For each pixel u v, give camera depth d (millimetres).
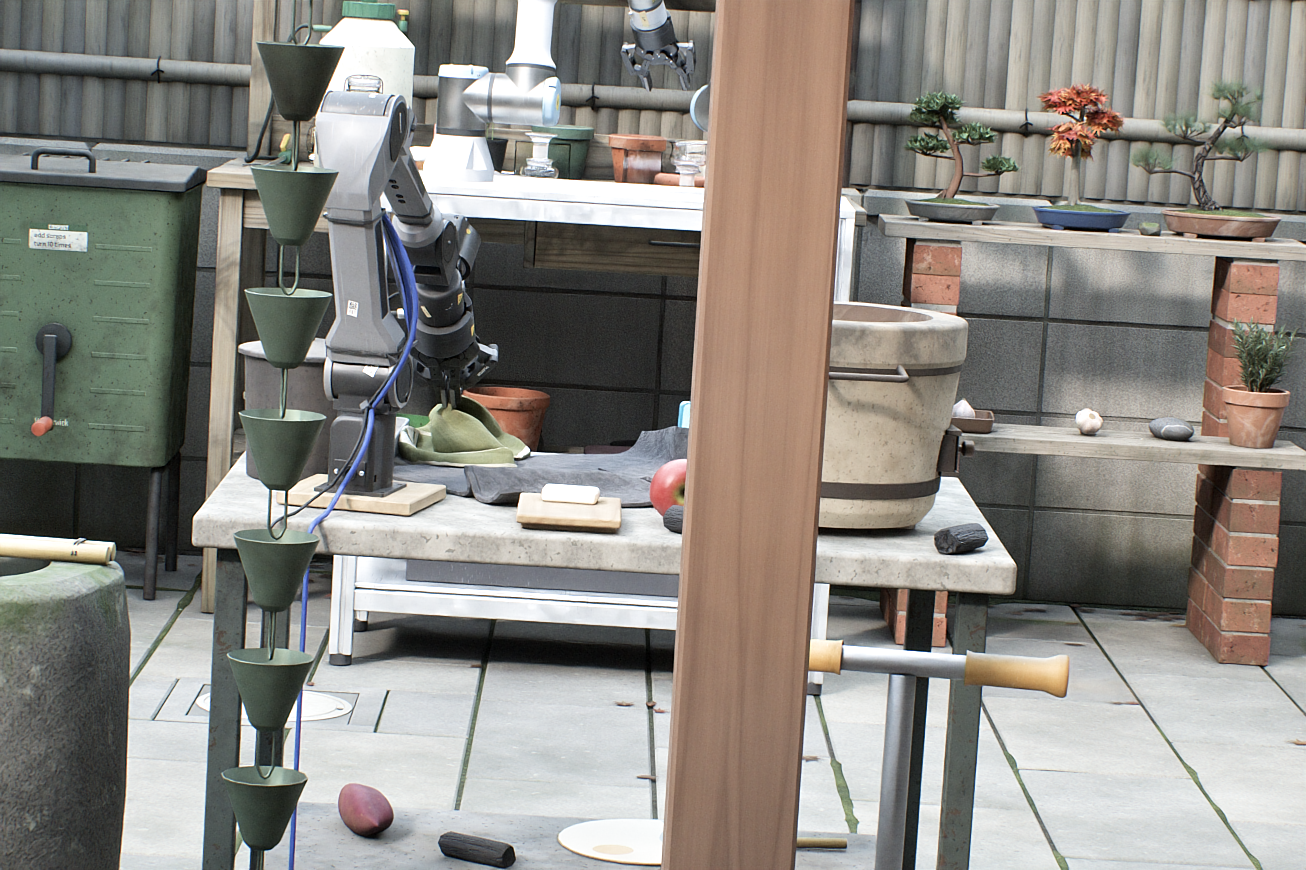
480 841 4153
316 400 3976
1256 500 6967
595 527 3766
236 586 3773
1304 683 6854
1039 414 7537
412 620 6936
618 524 3763
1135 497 7557
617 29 7452
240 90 7462
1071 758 6043
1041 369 7524
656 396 7526
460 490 3988
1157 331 7513
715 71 2808
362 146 3746
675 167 7269
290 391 3972
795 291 2827
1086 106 7480
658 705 6272
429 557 3747
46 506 7544
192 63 7447
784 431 2842
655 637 6918
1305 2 7453
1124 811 5672
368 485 3835
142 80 7460
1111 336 7513
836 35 2802
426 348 4114
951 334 3841
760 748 2874
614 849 4250
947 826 3811
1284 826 5636
